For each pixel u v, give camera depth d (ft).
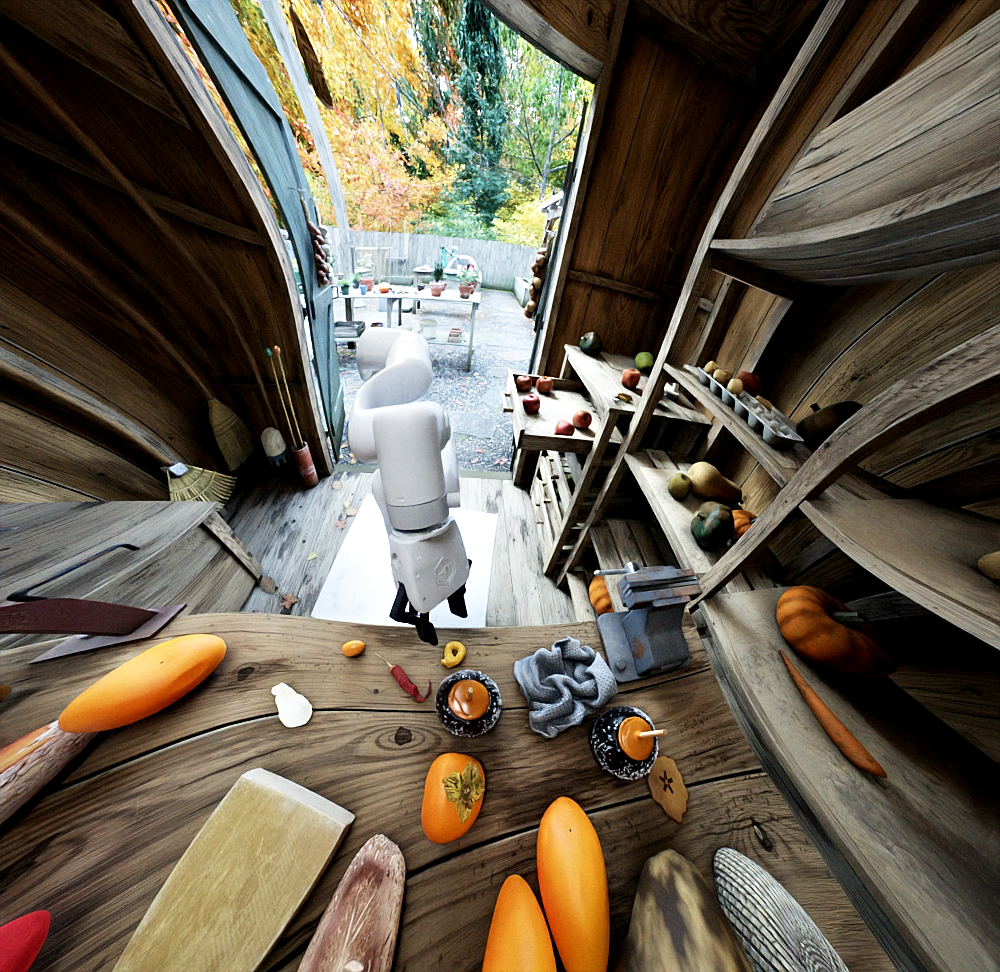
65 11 2.470
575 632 1.644
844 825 1.153
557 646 1.484
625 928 0.882
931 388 0.908
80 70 2.715
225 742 0.987
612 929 0.875
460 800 0.850
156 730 1.008
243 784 0.881
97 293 3.245
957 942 1.082
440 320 15.954
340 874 0.848
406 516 1.057
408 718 1.149
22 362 2.790
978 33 1.113
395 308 17.235
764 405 2.027
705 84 2.911
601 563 3.535
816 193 1.325
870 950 1.015
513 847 0.915
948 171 1.054
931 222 1.064
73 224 3.116
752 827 1.079
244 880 0.795
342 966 0.745
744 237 2.873
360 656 1.310
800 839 1.101
